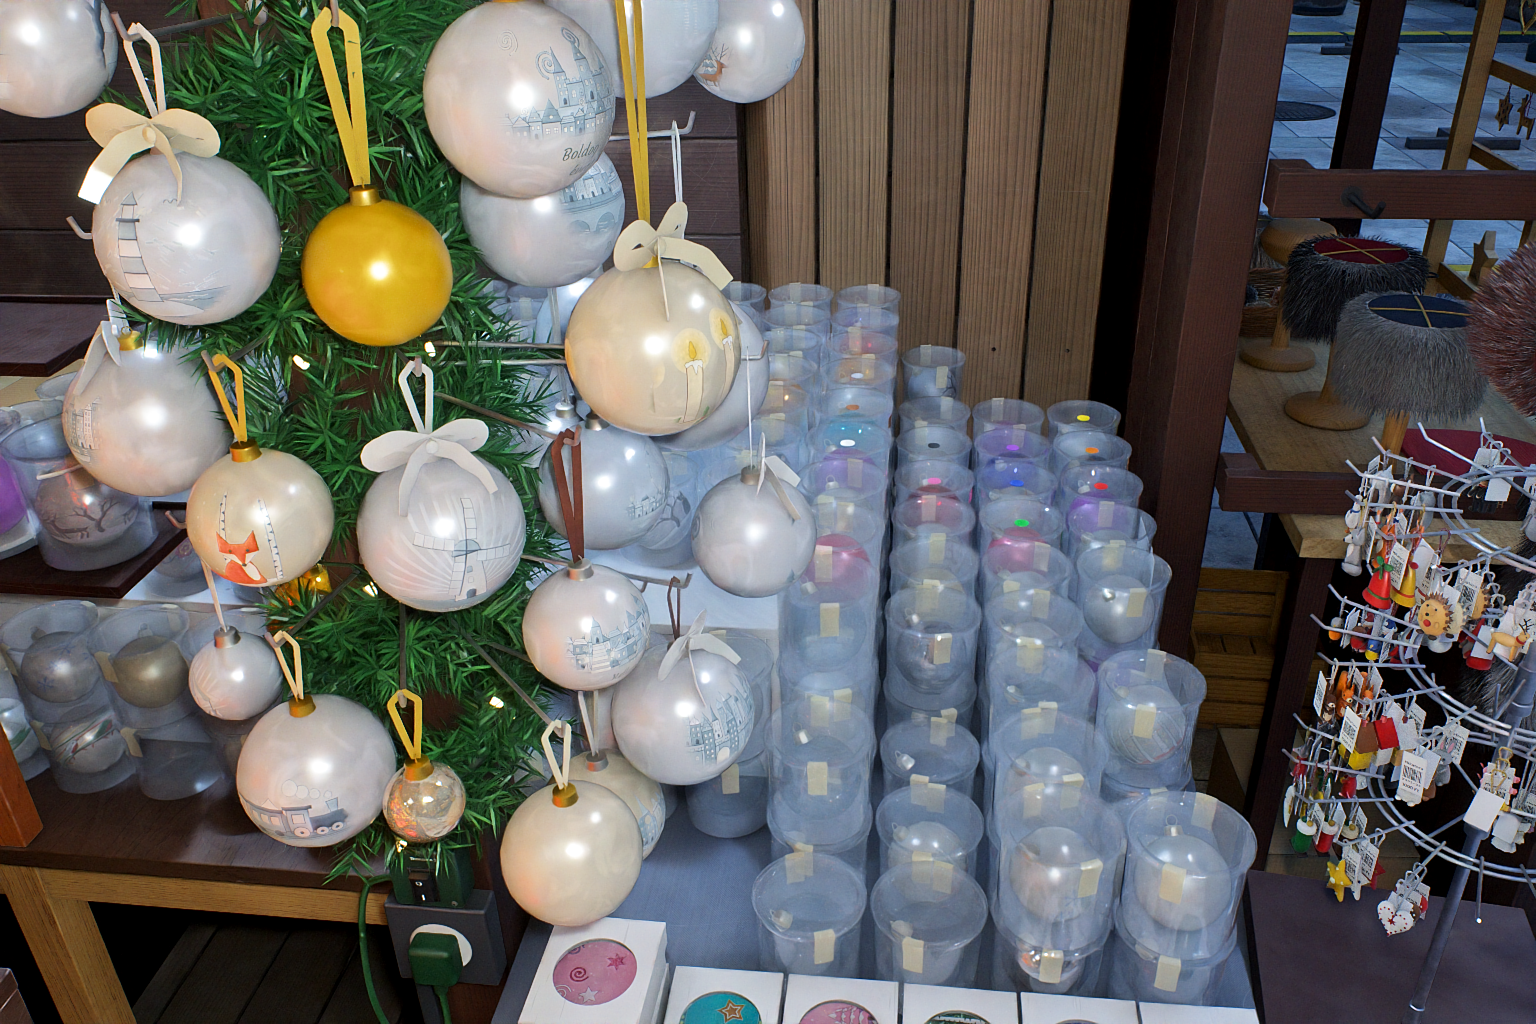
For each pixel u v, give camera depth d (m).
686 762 0.807
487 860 0.964
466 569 0.705
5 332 0.989
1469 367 1.548
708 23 0.688
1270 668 2.572
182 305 0.613
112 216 0.593
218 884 1.175
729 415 0.843
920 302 1.827
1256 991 1.363
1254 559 3.289
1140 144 1.865
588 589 0.738
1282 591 2.848
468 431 0.716
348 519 0.766
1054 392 1.870
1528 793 1.256
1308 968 1.362
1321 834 1.157
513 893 0.752
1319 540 1.619
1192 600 1.678
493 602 0.813
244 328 0.748
